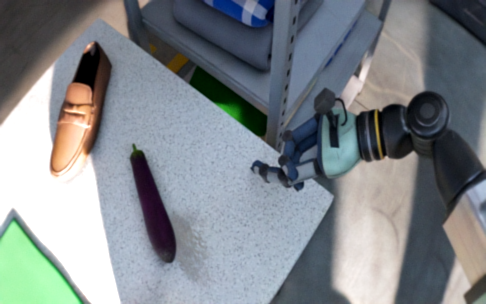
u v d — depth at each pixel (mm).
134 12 882
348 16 911
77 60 833
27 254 616
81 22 2137
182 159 712
